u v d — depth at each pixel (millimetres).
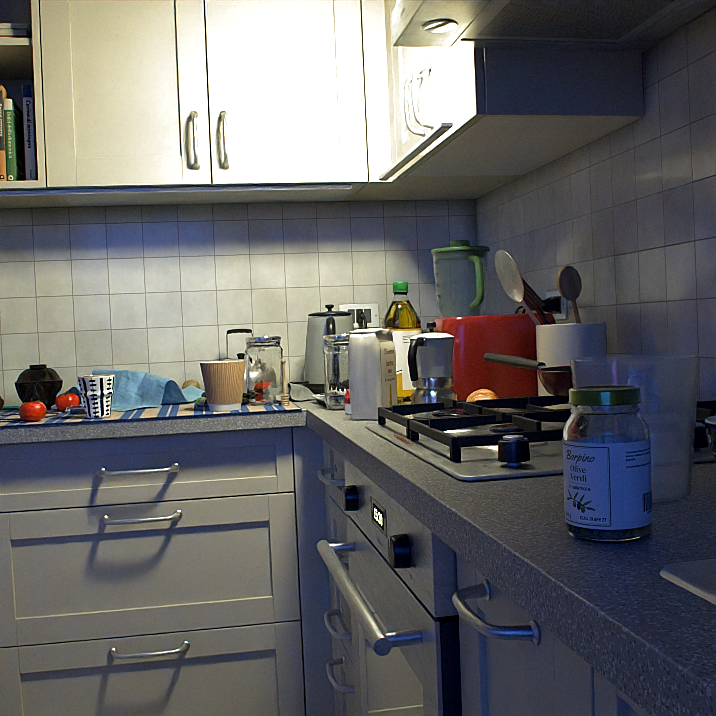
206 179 2196
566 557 648
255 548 2006
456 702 991
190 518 1970
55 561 1927
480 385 1829
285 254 2566
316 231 2581
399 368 1863
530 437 1107
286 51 2231
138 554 1959
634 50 1621
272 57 2225
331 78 2253
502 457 1027
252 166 2215
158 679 1974
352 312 2600
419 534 1021
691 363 1527
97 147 2154
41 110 2120
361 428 1542
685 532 705
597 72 1622
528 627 733
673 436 1207
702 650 454
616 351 1805
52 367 2457
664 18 1448
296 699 2024
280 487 2005
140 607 1963
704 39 1433
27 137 2155
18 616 1915
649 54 1610
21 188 2123
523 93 1597
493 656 878
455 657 987
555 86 1608
